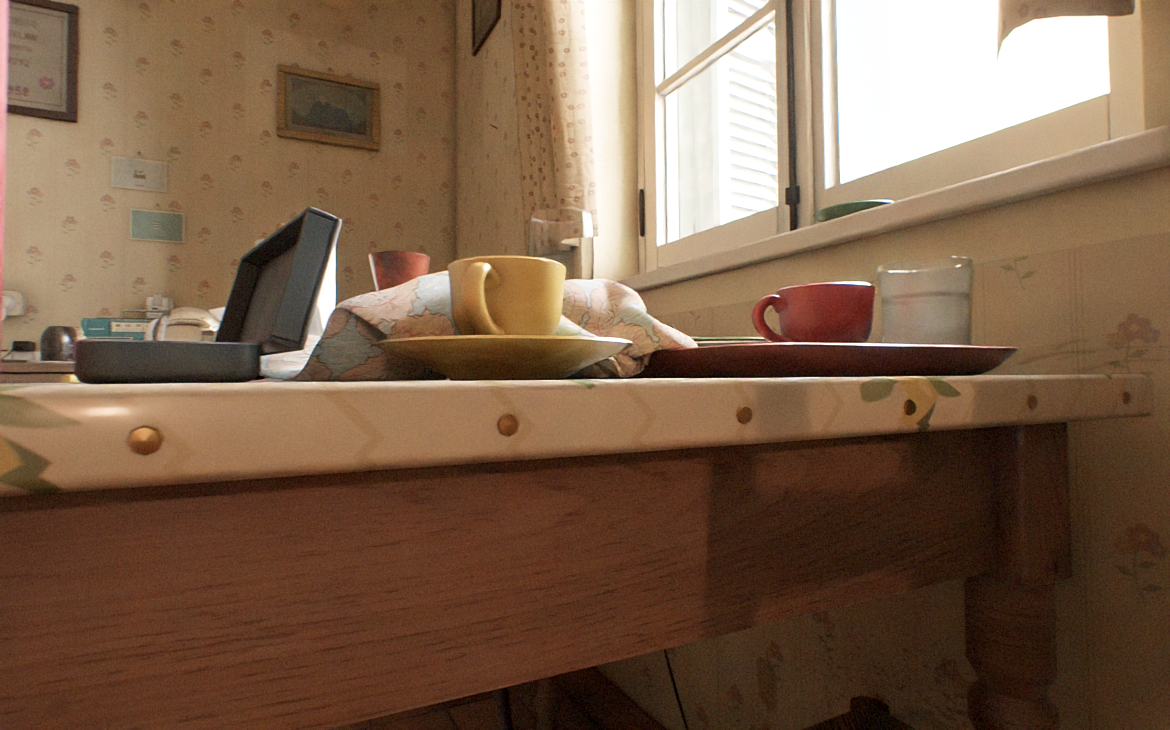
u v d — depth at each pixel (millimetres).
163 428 198
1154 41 533
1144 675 536
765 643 940
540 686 1334
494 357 302
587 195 1374
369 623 284
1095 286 569
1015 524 480
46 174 1926
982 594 503
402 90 2414
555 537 326
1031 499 479
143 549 248
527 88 1516
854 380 339
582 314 453
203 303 2099
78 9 1963
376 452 226
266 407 211
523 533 319
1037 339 612
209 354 277
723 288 1033
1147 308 536
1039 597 485
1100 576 564
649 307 1232
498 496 313
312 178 2261
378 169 2364
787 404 314
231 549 261
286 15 2240
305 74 2247
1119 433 553
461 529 304
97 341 254
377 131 2353
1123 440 550
